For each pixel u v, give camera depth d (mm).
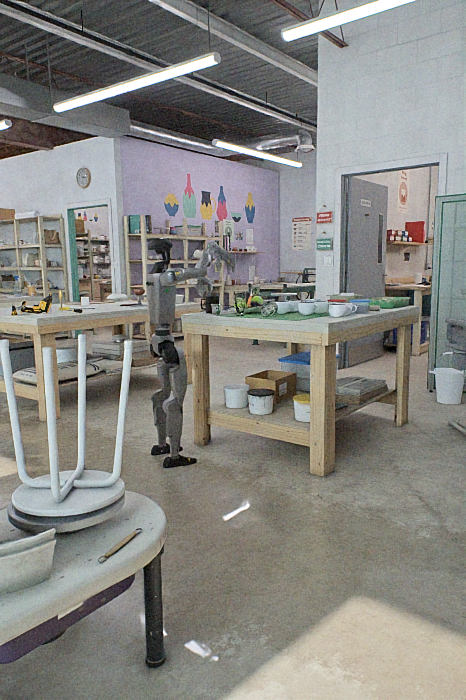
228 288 9340
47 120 6646
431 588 1946
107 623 1779
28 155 9008
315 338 2833
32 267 8606
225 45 6682
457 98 4887
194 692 1490
